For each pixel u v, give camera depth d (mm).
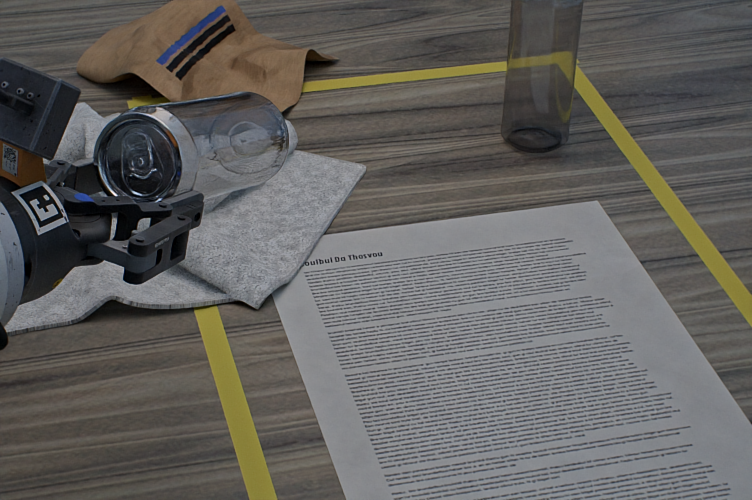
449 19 1802
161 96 1644
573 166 1557
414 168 1546
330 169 1532
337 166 1537
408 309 1363
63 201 927
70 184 1000
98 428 1231
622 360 1315
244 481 1187
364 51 1735
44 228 879
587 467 1209
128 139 993
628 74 1710
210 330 1333
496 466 1208
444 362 1306
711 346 1334
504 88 1678
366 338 1329
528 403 1268
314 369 1294
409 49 1742
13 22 1767
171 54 1644
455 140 1590
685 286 1402
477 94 1666
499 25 1793
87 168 1006
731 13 1834
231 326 1338
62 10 1793
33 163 883
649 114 1642
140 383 1275
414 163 1553
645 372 1303
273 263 1403
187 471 1195
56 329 1328
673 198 1515
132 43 1651
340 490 1183
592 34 1782
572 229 1468
